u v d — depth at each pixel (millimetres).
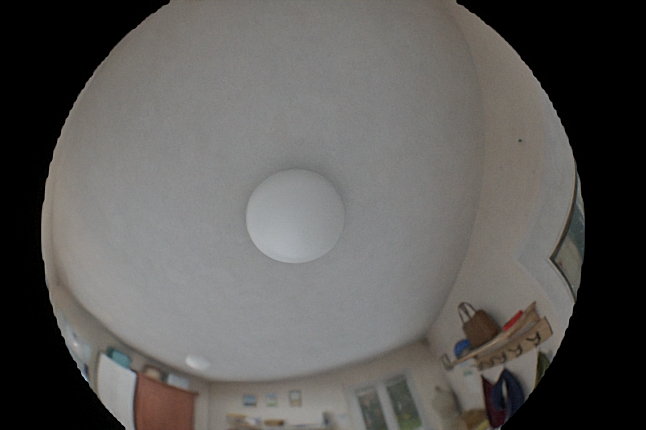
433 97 325
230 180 402
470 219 639
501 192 427
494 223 519
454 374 1118
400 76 294
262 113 324
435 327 1551
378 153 419
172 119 275
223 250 523
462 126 377
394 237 607
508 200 400
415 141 405
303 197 341
